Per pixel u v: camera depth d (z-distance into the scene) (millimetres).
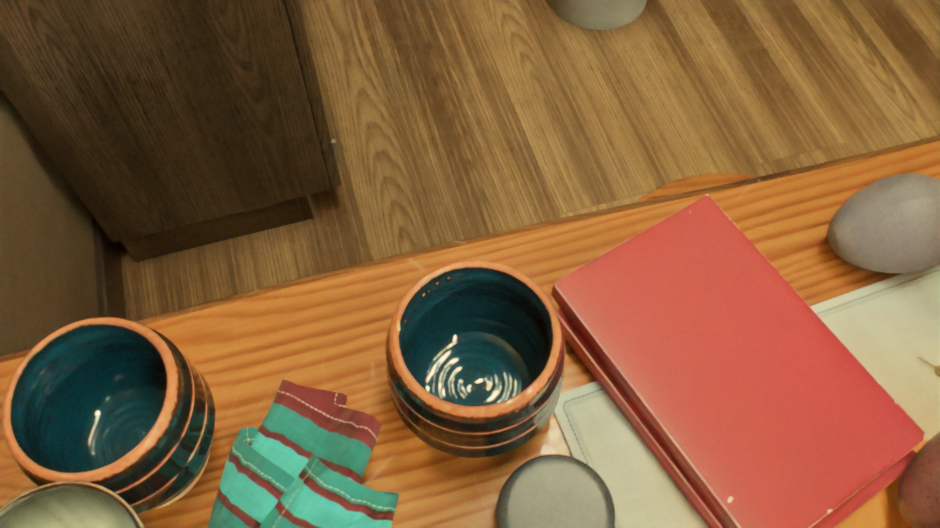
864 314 481
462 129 1484
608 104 1514
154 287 1322
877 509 423
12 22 889
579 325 448
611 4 1541
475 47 1587
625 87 1535
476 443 387
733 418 416
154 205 1226
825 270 500
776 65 1564
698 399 421
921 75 1553
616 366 430
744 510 392
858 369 430
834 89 1534
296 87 1105
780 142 1469
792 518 390
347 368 468
